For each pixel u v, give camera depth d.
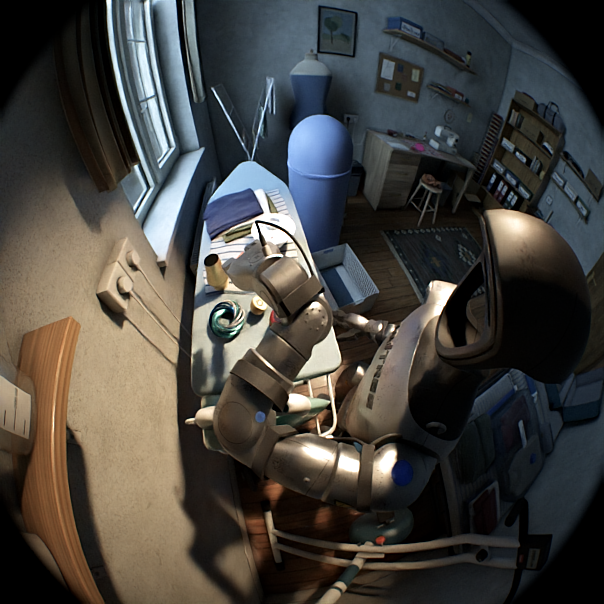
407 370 0.224
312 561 0.711
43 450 0.062
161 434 0.481
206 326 0.519
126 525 0.197
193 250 0.953
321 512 0.889
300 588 0.594
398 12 0.700
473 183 2.242
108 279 0.347
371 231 2.047
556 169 0.780
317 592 0.548
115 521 0.176
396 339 0.284
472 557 0.189
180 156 1.203
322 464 0.173
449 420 0.173
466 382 0.160
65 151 0.176
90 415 0.245
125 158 0.319
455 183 2.273
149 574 0.151
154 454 0.414
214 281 0.529
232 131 1.704
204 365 0.466
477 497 0.509
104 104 0.195
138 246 0.529
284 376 0.219
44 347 0.117
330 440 0.204
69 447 0.161
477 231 2.226
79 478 0.151
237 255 0.644
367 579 0.568
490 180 1.966
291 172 1.280
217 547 0.483
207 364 0.468
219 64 1.118
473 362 0.112
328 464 0.172
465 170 2.379
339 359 0.479
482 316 1.529
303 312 0.230
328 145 1.036
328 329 0.245
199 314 0.537
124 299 0.396
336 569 0.669
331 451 0.184
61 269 0.223
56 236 0.203
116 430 0.307
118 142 0.282
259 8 0.729
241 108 1.536
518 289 0.069
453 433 0.169
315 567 0.686
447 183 2.437
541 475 0.410
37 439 0.065
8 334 0.085
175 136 1.059
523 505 0.127
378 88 1.493
